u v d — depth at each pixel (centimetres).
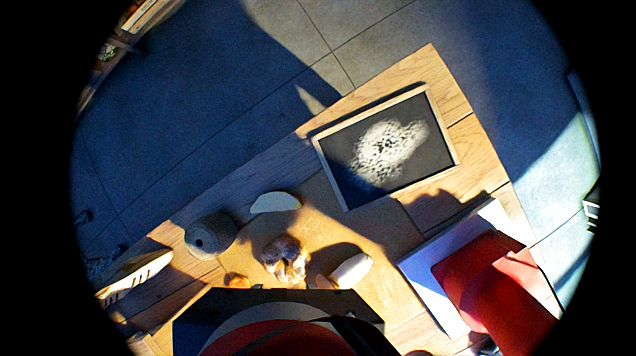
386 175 39.7
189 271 45.9
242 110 123.3
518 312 24.0
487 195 39.1
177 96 125.6
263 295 16.0
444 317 40.5
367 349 6.6
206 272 45.6
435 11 108.8
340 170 40.3
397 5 110.2
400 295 42.5
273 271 41.3
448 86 37.5
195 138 127.5
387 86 38.4
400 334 43.5
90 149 135.8
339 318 7.2
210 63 121.8
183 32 121.0
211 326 10.8
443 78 37.4
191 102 125.3
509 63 108.4
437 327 42.7
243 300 14.7
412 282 40.2
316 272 43.3
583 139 108.4
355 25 113.2
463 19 108.0
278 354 5.6
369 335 8.0
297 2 114.2
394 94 38.4
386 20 111.6
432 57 37.2
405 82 38.1
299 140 40.7
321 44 115.8
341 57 115.8
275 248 40.8
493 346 40.1
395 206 40.6
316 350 6.3
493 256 32.2
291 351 5.8
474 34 108.4
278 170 41.7
